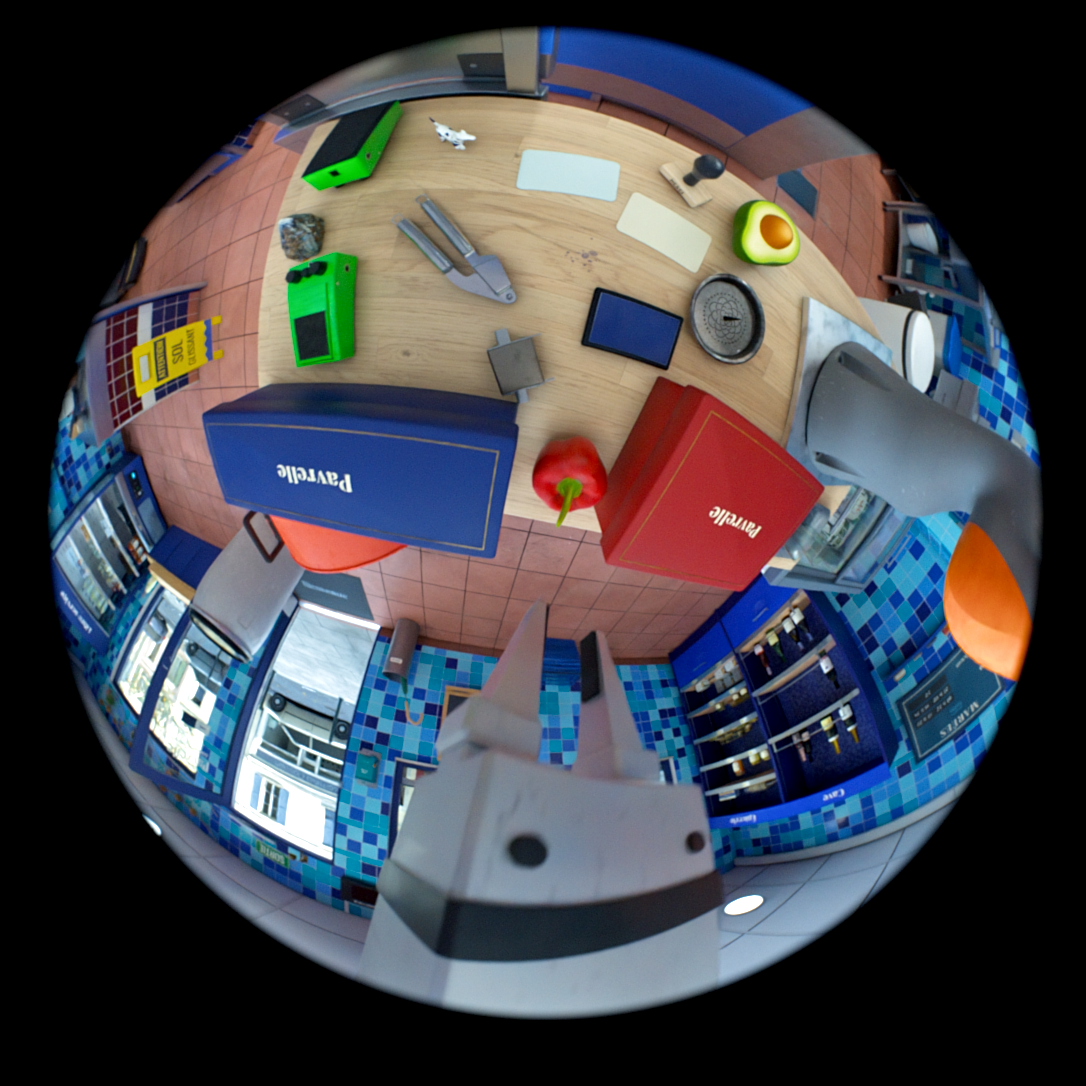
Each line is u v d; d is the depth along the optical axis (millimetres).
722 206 136
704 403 194
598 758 63
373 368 254
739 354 248
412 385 273
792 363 250
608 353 265
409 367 260
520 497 372
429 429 186
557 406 301
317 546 586
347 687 3437
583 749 72
